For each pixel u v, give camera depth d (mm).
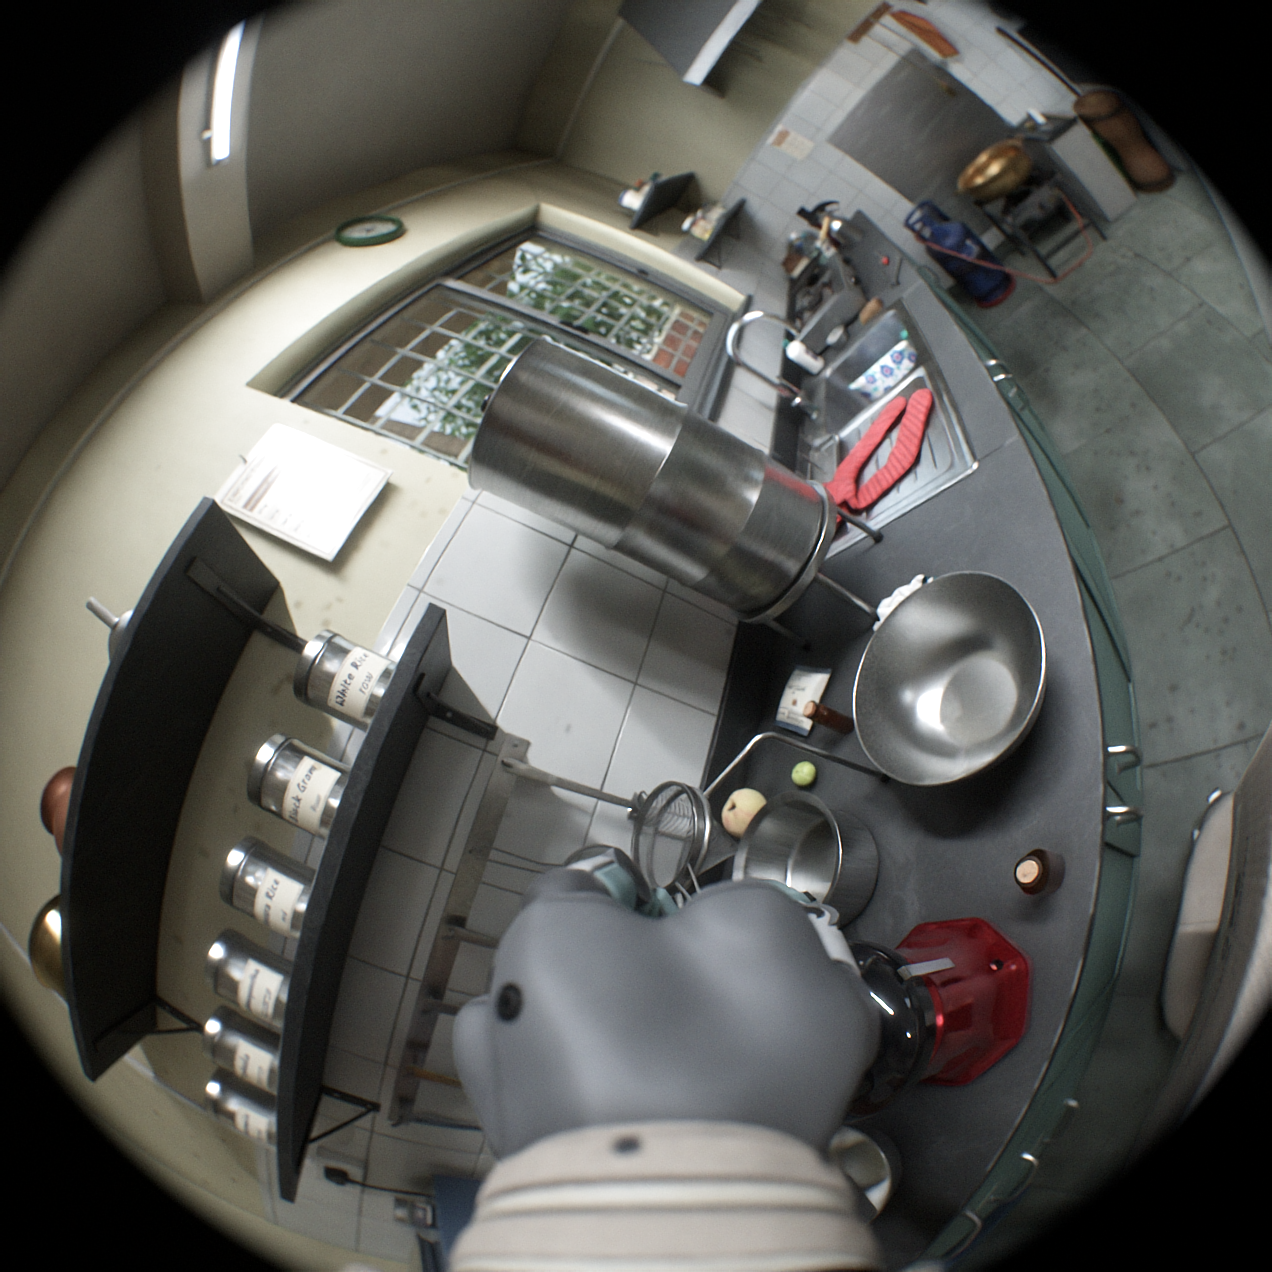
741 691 820
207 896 369
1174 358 437
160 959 271
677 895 386
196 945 324
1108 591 669
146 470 466
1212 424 354
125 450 440
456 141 1087
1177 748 445
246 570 454
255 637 526
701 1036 51
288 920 312
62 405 316
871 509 743
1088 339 814
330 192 793
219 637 434
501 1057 50
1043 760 298
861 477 806
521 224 1271
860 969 203
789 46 585
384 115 625
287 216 715
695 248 1528
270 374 663
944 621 452
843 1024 52
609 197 1489
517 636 702
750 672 841
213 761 444
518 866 571
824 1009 54
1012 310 1234
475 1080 58
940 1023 165
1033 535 387
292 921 314
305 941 263
